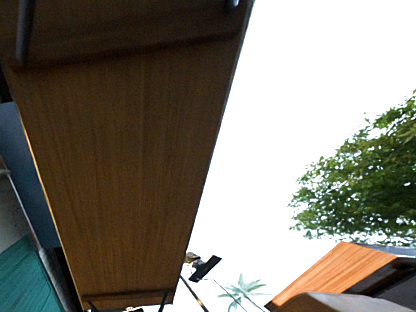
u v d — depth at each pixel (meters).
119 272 0.690
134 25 0.280
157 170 0.444
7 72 0.329
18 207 2.046
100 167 0.439
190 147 0.412
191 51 0.314
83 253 0.624
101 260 0.647
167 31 0.285
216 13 0.274
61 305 3.363
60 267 3.429
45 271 2.743
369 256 0.577
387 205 4.162
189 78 0.336
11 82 0.338
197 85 0.343
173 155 0.423
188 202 0.502
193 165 0.438
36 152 0.416
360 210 4.485
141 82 0.339
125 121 0.379
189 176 0.455
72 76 0.333
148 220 0.539
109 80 0.337
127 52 0.308
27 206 2.112
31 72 0.329
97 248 0.609
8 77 0.333
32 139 0.399
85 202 0.499
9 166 1.826
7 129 1.610
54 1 0.278
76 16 0.288
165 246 0.606
